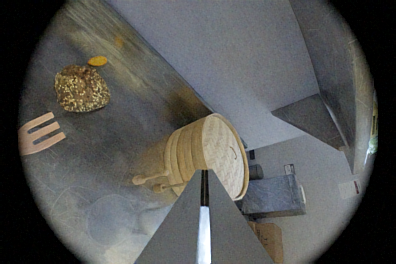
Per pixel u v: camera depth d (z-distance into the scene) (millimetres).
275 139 675
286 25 339
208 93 526
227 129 506
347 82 196
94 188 280
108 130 344
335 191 1825
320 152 2232
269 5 314
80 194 258
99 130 328
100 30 369
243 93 509
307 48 357
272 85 472
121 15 362
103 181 298
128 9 350
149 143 420
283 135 648
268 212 1886
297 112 474
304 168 2269
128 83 433
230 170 414
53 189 226
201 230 451
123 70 434
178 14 353
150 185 378
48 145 237
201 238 439
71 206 239
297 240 1797
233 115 592
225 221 55
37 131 229
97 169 297
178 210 62
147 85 489
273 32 357
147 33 394
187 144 399
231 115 593
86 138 301
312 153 2307
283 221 2049
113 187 309
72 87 281
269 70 436
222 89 507
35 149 219
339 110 305
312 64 387
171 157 422
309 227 1797
